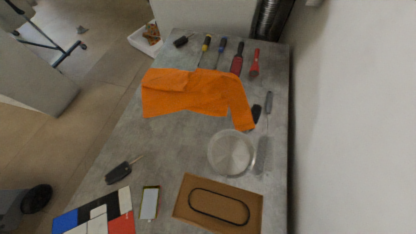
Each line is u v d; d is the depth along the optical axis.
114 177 0.477
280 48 0.759
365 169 0.261
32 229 1.153
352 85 0.328
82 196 0.472
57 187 1.281
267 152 0.485
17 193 1.160
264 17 0.907
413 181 0.198
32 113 1.634
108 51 2.072
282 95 0.625
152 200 0.454
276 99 0.617
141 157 0.514
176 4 0.895
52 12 2.562
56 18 2.477
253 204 0.444
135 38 2.114
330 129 0.363
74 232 0.430
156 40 2.009
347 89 0.339
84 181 0.492
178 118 0.590
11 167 1.373
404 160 0.212
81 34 2.267
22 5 1.541
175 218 0.420
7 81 1.210
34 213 1.134
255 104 0.592
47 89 1.461
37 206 1.144
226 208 0.442
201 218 0.432
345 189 0.290
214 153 0.510
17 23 1.536
